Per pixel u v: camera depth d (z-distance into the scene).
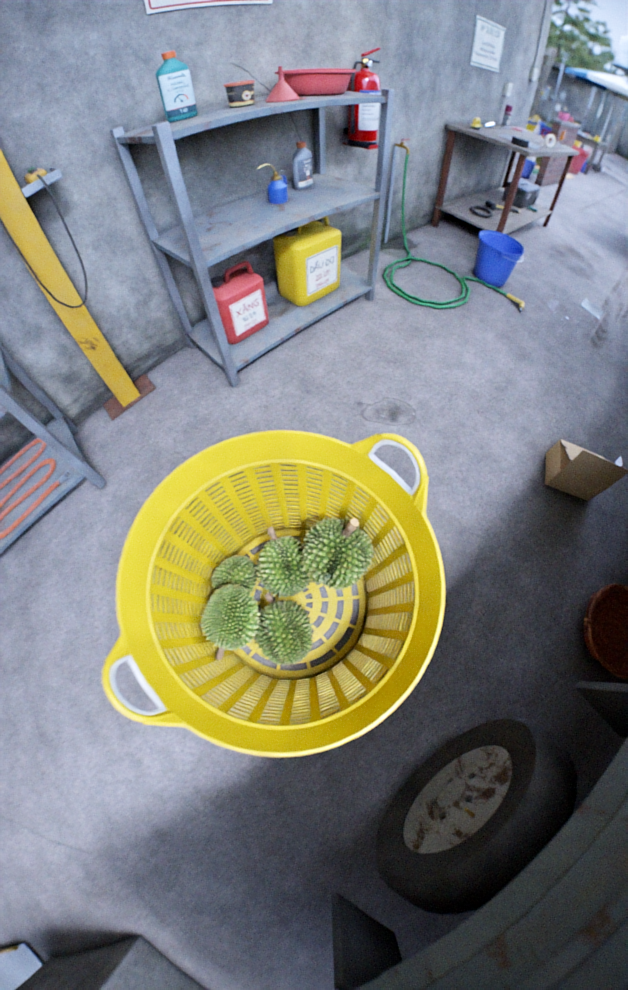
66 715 0.944
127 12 0.393
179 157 0.937
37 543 1.247
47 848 0.673
